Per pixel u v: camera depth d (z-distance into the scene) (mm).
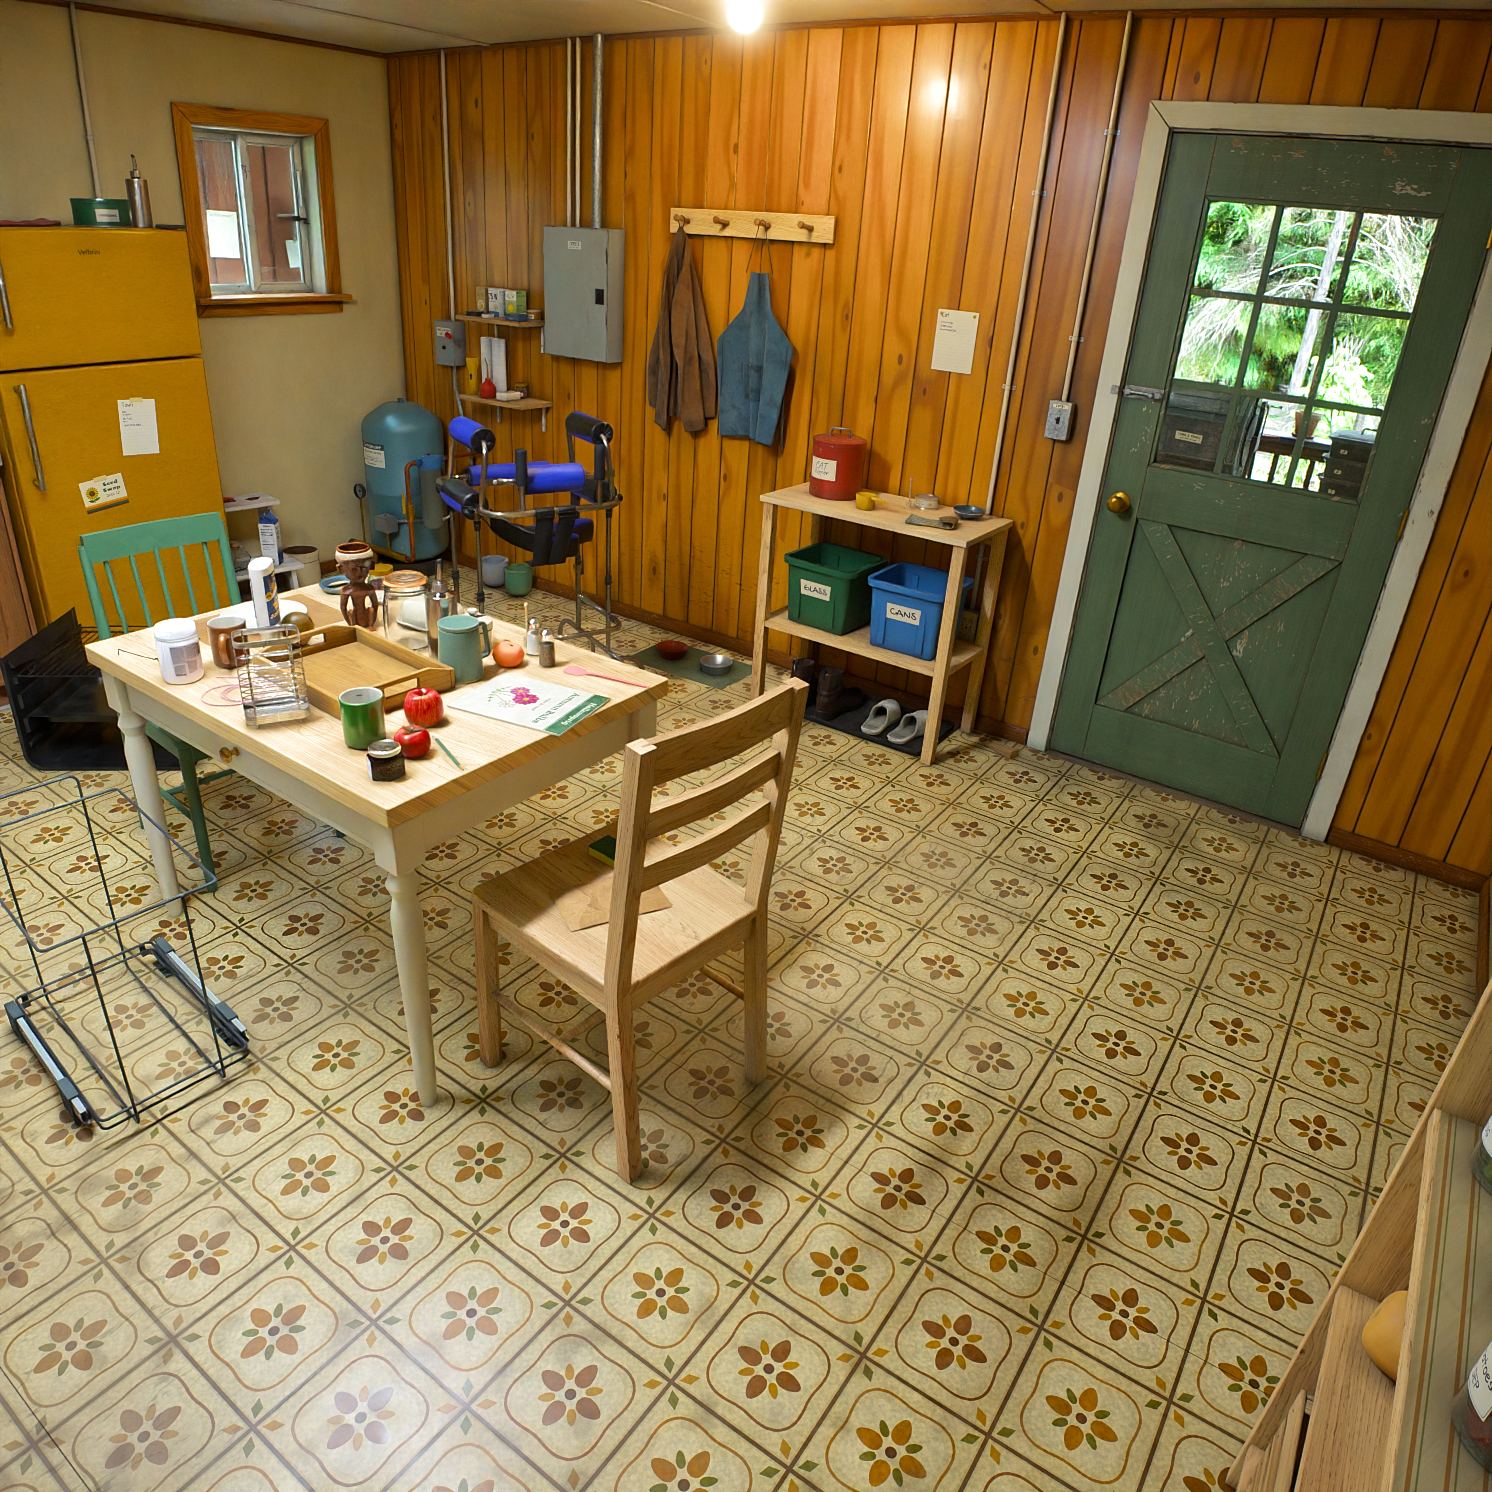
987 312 3363
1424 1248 957
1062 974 2606
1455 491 2773
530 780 2049
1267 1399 1618
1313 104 2656
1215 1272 1836
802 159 3547
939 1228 1899
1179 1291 1798
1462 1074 1101
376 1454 1466
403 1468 1451
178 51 3776
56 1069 2002
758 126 3597
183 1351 1578
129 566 3607
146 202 3363
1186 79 2807
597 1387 1587
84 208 3341
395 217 4795
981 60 3101
